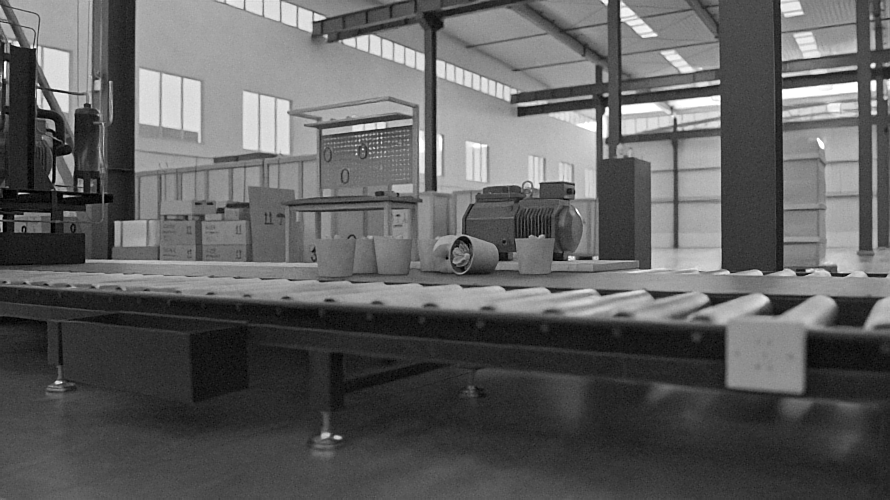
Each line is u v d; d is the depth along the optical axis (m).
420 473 1.154
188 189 9.770
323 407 1.295
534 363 1.067
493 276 2.189
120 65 8.893
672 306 1.202
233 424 1.469
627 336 1.029
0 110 3.139
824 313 1.101
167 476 1.133
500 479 1.122
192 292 1.611
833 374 0.852
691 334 0.981
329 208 5.650
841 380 0.847
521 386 1.860
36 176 3.330
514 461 1.216
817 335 0.862
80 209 3.713
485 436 1.376
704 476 1.125
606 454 1.251
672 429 1.415
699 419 1.493
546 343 1.098
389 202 5.346
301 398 1.721
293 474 1.148
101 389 1.818
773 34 4.598
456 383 1.905
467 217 2.895
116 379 1.415
